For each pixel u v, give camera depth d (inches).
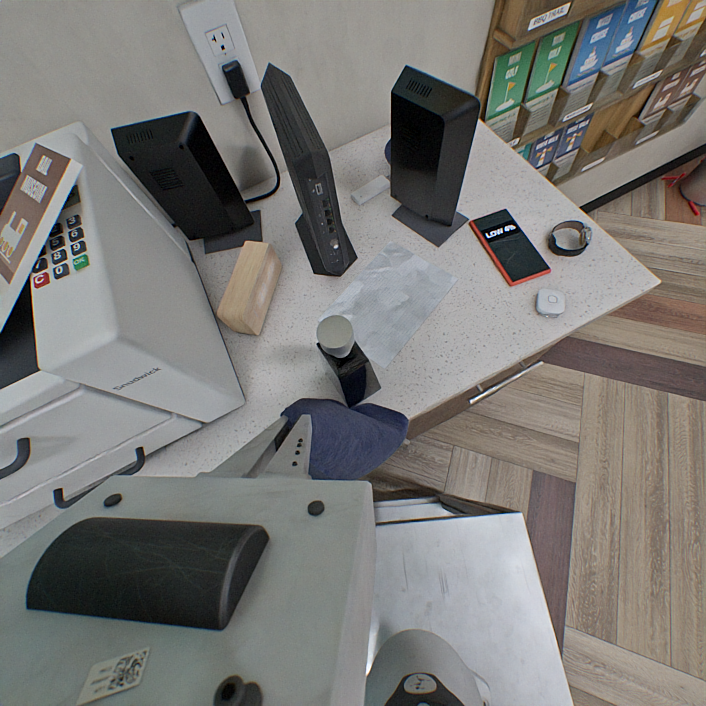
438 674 15.33
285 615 3.22
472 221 23.01
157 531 3.80
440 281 21.86
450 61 26.58
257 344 21.60
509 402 52.63
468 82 28.91
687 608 40.74
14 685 2.85
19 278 11.35
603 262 21.08
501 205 23.75
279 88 16.02
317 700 2.56
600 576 42.89
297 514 4.53
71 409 12.26
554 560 44.09
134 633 3.19
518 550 19.33
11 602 3.63
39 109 18.11
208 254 25.08
